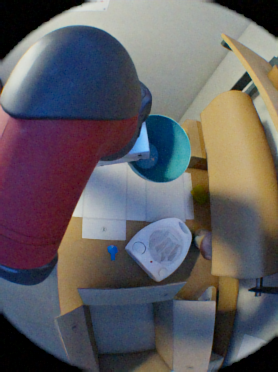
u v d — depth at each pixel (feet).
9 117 0.201
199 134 2.766
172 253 2.137
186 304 1.467
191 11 1.848
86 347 1.064
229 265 1.286
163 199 2.671
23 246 0.256
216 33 2.275
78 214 2.267
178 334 1.385
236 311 1.971
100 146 0.331
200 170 3.034
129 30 2.397
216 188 1.642
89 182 2.441
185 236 2.299
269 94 0.940
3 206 0.220
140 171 1.756
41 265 0.313
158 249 2.278
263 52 1.732
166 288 1.308
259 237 1.133
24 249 0.260
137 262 2.171
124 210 2.463
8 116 0.201
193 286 2.380
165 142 1.819
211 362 1.483
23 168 0.226
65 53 0.182
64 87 0.204
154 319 2.030
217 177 1.646
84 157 0.301
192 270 2.459
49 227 0.294
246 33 1.961
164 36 2.549
